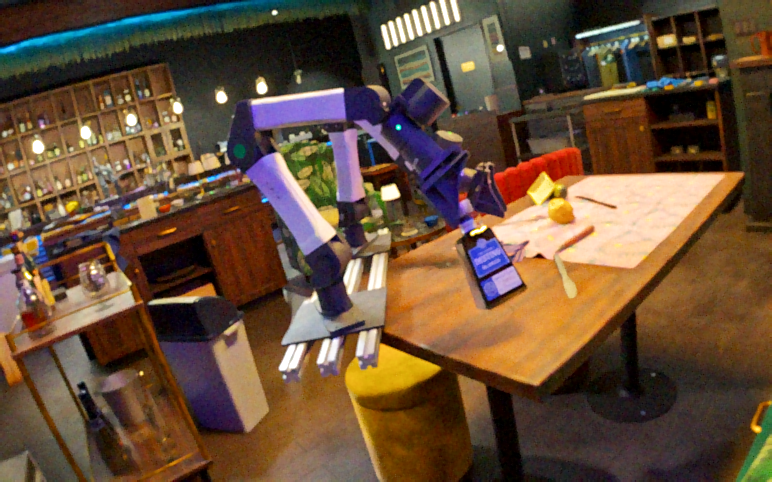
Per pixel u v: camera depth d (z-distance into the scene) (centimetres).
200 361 188.9
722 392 138.5
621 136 332.4
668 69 568.6
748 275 204.3
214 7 577.6
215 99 860.9
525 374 64.8
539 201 150.1
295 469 165.9
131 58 763.9
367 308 94.4
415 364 134.3
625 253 94.7
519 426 159.3
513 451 112.0
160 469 142.1
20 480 108.2
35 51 466.7
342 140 127.7
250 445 186.5
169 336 191.6
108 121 746.9
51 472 186.5
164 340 191.7
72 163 716.5
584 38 647.0
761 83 221.0
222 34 857.8
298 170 377.0
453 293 100.2
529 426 157.6
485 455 149.8
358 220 139.4
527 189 225.2
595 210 127.4
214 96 859.3
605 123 339.0
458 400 135.8
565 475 130.2
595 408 154.7
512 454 112.1
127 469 152.3
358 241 137.9
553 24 608.3
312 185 384.1
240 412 193.5
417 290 107.1
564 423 153.4
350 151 129.7
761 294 184.6
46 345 120.6
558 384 64.5
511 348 72.7
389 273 123.3
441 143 111.4
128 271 295.2
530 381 63.0
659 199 122.9
